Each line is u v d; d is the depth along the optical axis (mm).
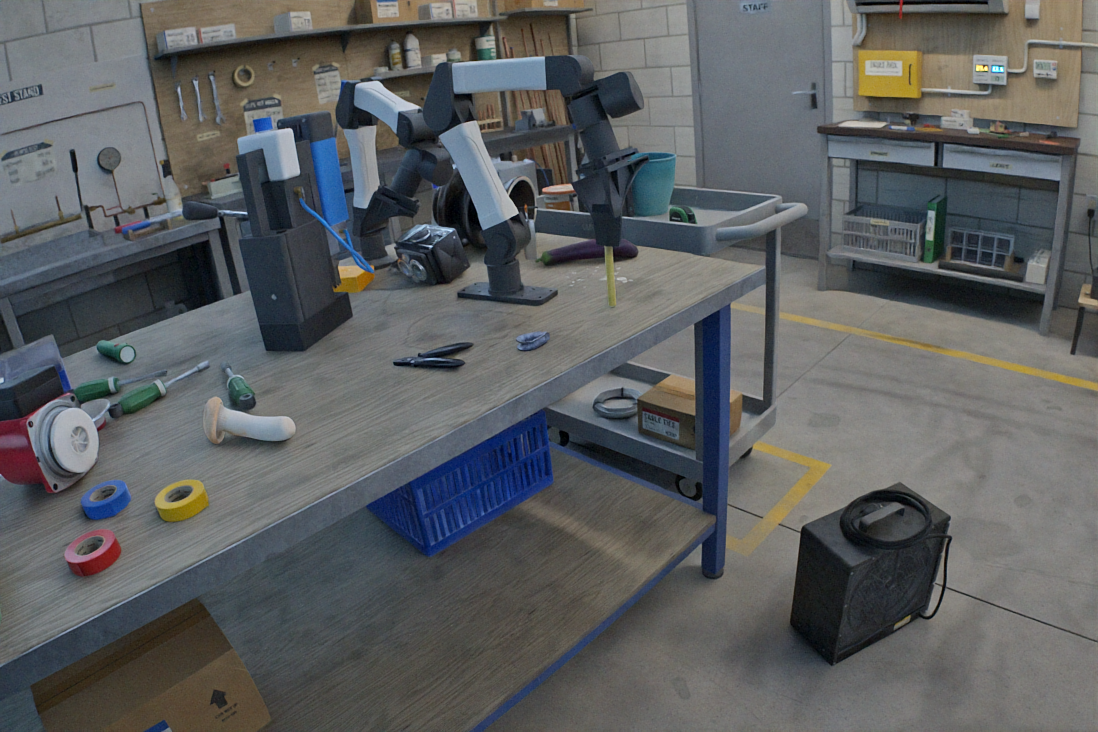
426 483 1460
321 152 1173
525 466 1820
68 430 757
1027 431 2065
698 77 4095
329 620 1347
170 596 613
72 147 2530
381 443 832
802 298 3438
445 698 1145
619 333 1090
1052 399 2230
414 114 1357
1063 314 2938
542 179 4261
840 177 3685
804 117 3713
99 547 652
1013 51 2712
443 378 994
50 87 2386
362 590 1431
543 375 972
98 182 2656
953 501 1798
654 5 4085
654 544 1499
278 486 756
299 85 3265
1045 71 2616
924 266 3086
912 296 3333
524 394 928
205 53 2866
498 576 1448
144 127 2748
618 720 1296
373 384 998
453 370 1017
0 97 2238
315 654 1256
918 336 2869
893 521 1326
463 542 1568
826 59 3466
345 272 1481
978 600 1439
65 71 2415
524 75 1099
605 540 1530
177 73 2797
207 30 2733
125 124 2679
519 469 1827
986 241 3211
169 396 1030
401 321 1246
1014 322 2908
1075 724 1066
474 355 1063
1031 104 2749
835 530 1330
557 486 1749
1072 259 2908
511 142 3535
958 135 2695
